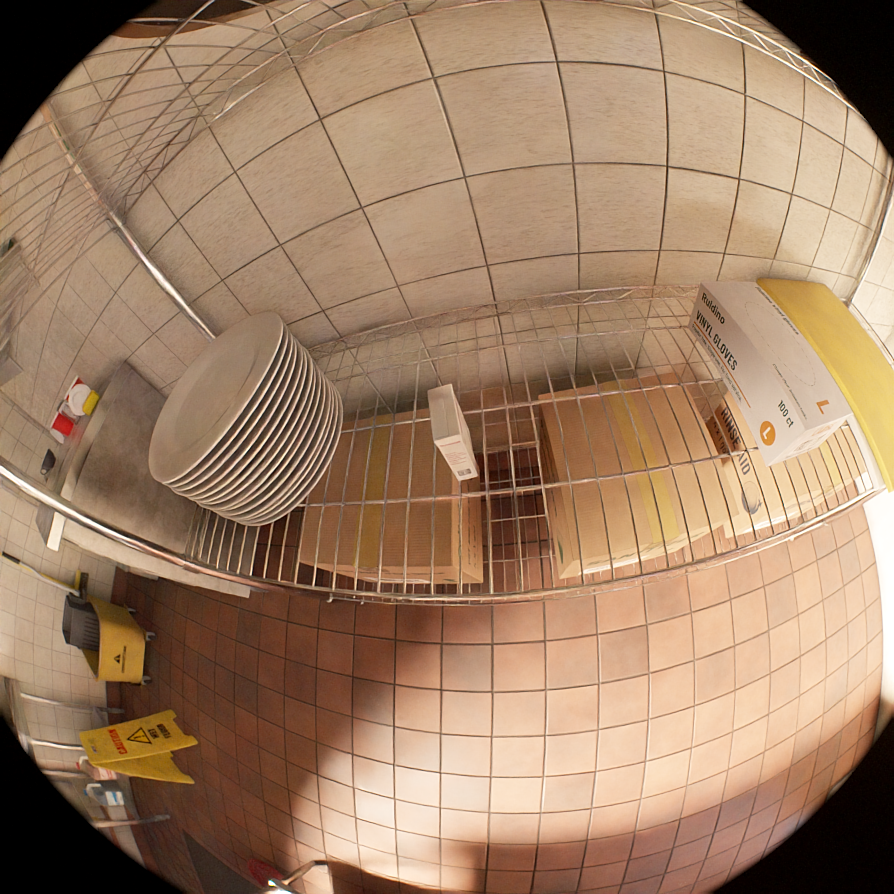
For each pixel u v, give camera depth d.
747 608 0.576
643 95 0.175
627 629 0.704
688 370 0.624
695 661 0.569
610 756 0.496
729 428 0.567
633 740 0.502
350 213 0.370
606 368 0.647
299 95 0.198
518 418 0.826
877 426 0.146
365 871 0.316
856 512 0.470
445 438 0.271
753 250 0.319
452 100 0.230
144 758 0.424
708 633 0.597
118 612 0.956
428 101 0.231
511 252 0.431
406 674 0.801
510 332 0.582
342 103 0.222
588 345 0.593
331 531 0.560
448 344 0.609
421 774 0.592
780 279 0.328
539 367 0.658
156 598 1.188
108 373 0.583
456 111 0.244
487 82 0.205
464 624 0.852
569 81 0.188
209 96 0.152
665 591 0.720
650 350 0.586
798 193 0.177
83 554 1.016
